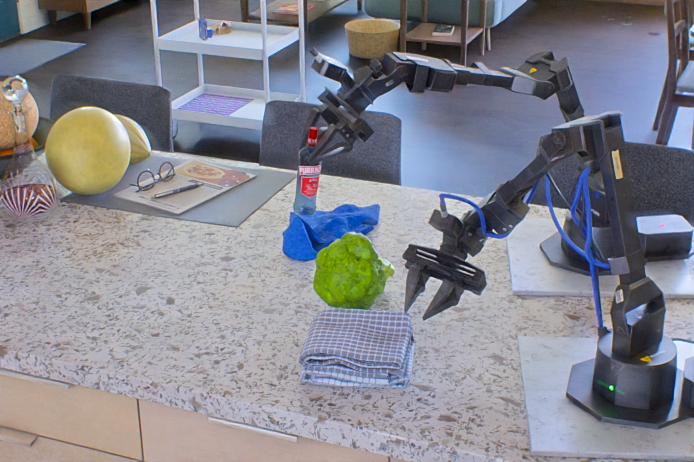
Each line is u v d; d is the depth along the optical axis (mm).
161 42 5563
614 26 7736
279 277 2301
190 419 1979
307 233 2415
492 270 2319
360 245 2109
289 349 2042
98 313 2172
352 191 2706
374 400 1888
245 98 5946
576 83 6579
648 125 5908
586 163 1783
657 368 1801
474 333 2086
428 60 2004
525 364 1965
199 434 1984
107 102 3241
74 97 3270
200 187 2723
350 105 1961
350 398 1895
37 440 2143
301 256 2370
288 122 3035
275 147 3056
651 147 2707
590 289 2215
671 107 5012
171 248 2430
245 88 6560
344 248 2114
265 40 5347
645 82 6581
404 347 1927
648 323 1823
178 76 6788
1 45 7456
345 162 3003
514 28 7717
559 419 1813
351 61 7039
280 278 2297
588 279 2254
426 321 2129
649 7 8209
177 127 5797
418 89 1978
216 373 1971
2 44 7478
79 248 2436
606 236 2280
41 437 2136
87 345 2063
